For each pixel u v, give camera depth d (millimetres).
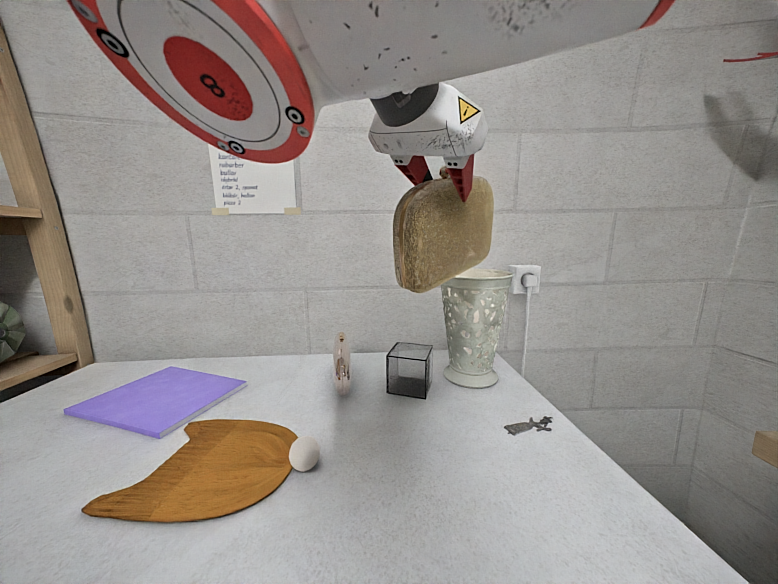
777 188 818
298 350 862
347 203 796
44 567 297
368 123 763
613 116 800
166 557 294
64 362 752
